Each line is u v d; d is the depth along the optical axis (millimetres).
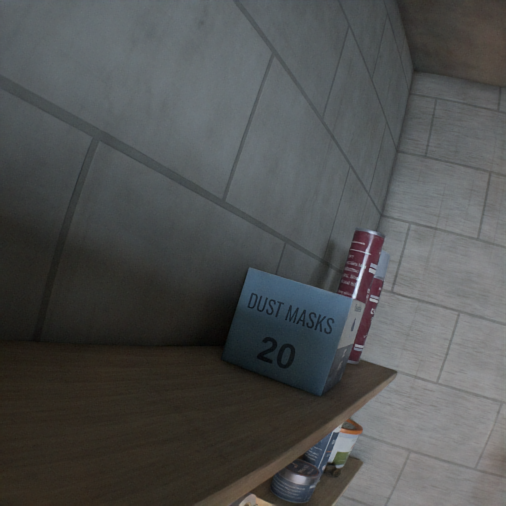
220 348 611
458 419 1136
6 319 310
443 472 1115
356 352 854
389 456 1200
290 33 590
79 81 318
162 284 485
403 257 1309
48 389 252
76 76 314
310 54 663
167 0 371
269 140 616
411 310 1268
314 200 822
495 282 1170
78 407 245
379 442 1223
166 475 200
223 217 562
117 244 408
